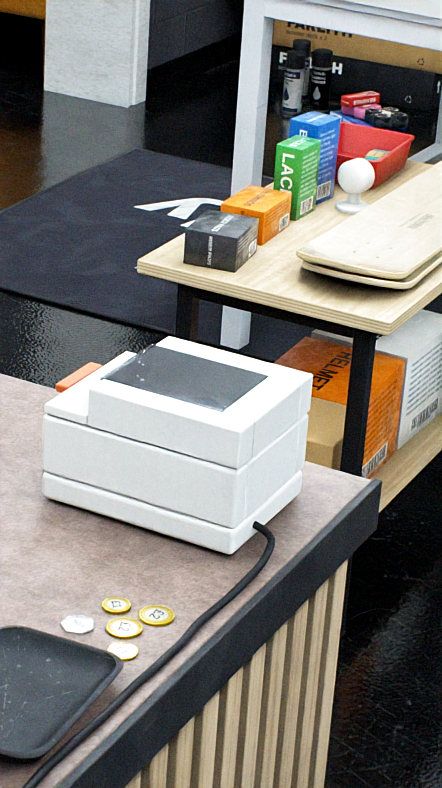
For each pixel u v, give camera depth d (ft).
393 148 11.806
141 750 4.483
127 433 5.140
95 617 4.825
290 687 5.506
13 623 4.773
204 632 4.793
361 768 9.389
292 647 5.446
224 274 9.872
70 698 4.462
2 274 15.147
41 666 4.578
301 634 5.477
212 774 5.103
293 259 10.146
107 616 4.833
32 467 5.567
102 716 4.389
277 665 5.357
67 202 16.861
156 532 5.255
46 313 14.525
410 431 11.645
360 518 5.533
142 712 4.445
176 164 18.084
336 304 9.586
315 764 5.920
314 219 10.768
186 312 10.162
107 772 4.335
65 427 5.234
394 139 11.788
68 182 17.376
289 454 5.321
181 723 4.669
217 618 4.859
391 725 9.748
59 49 19.974
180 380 5.461
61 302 14.685
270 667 5.325
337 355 11.232
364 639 10.496
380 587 11.032
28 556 5.087
